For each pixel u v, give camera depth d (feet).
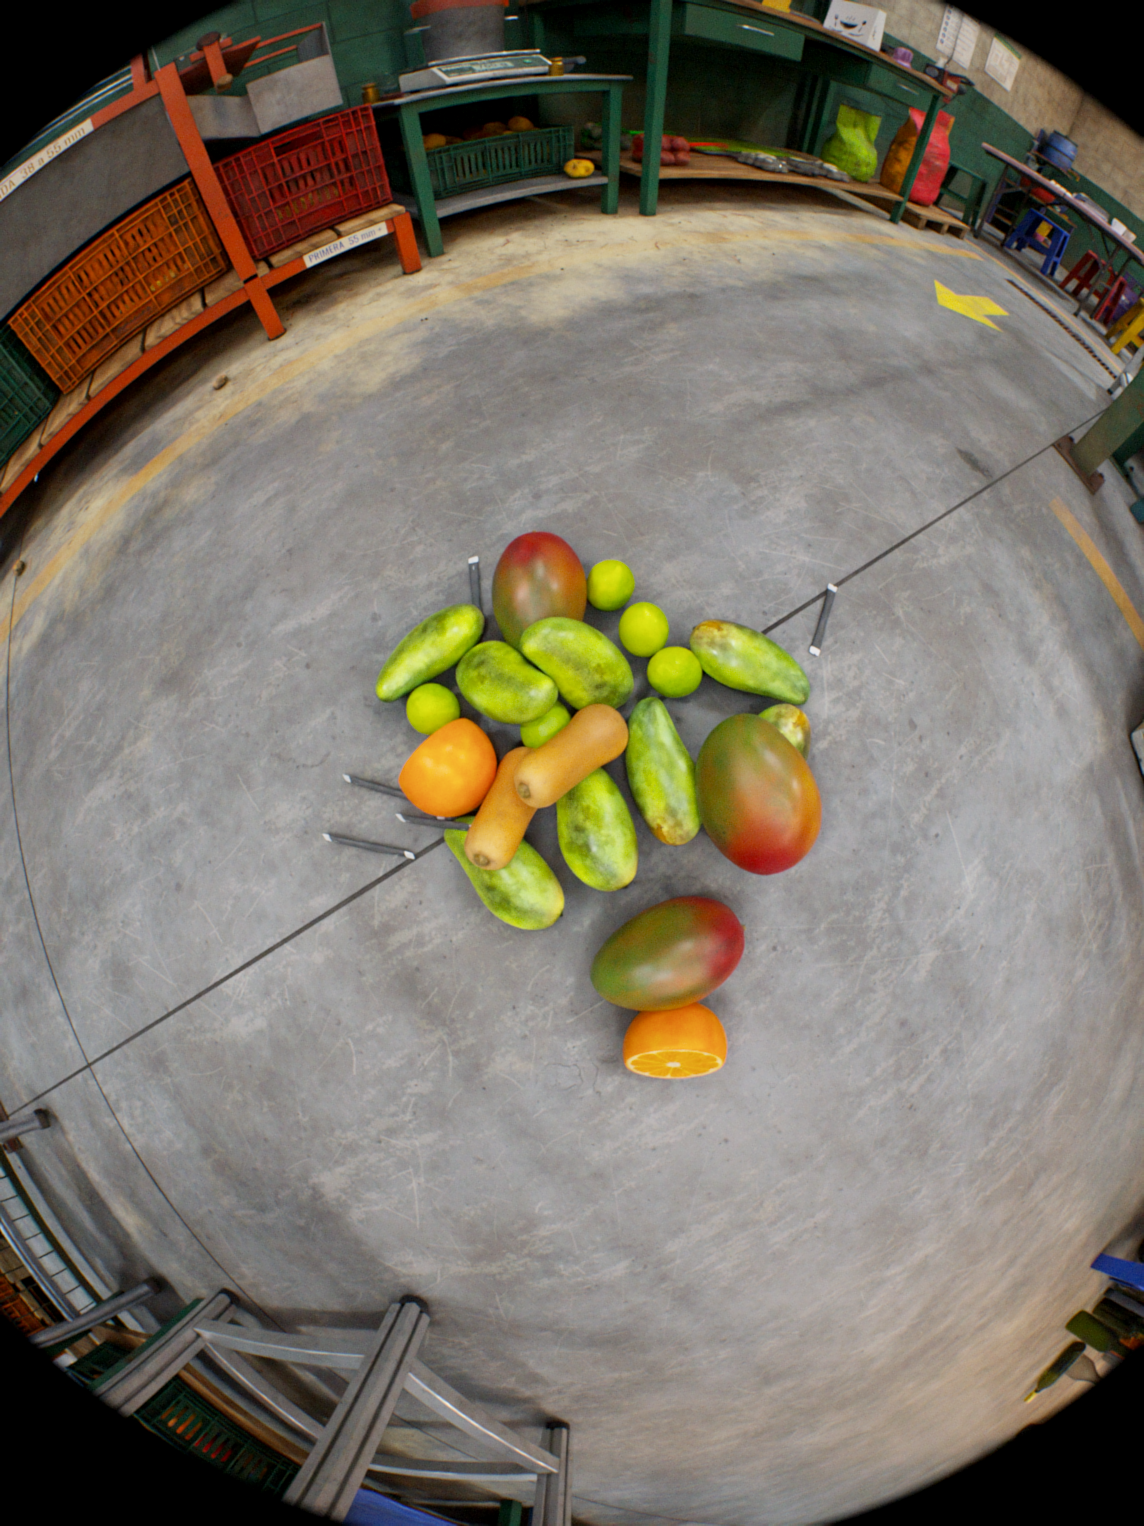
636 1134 1.469
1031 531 2.144
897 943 1.626
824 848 1.723
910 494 2.150
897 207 3.428
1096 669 1.924
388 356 2.429
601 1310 1.211
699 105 2.792
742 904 1.680
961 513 2.138
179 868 1.687
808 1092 1.492
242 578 2.022
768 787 1.315
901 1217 1.279
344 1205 1.339
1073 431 2.541
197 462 2.271
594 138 2.751
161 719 1.851
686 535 2.041
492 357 2.382
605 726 1.585
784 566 2.009
